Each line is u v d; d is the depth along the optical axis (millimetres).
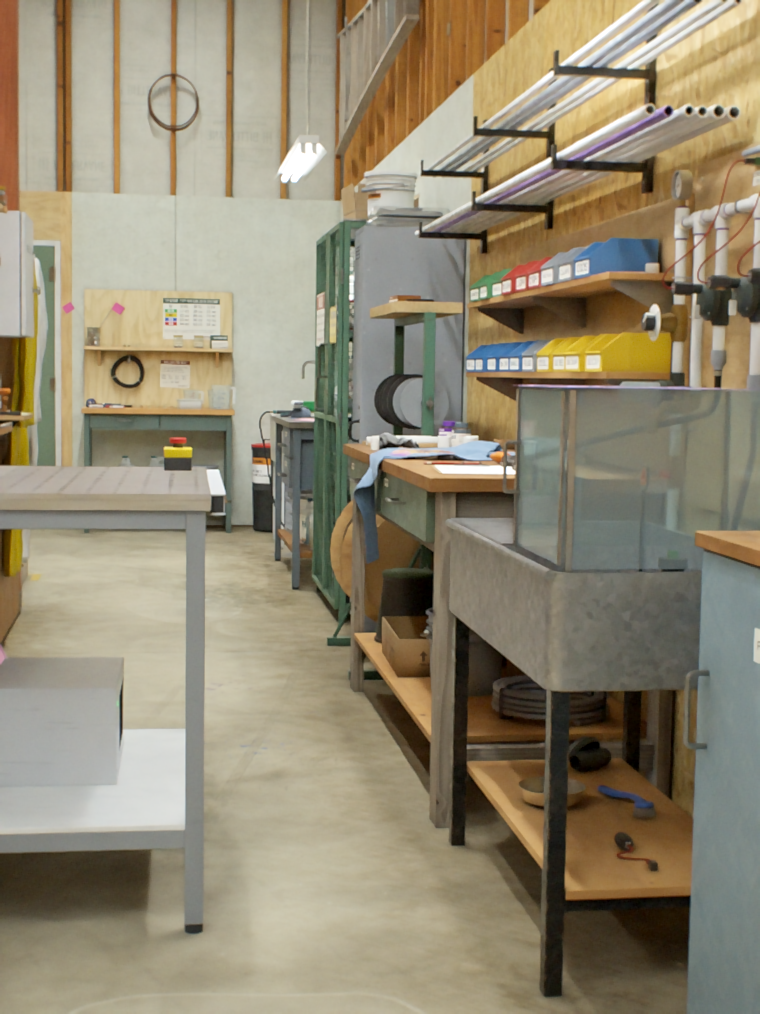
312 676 5709
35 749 3302
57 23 10762
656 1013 2719
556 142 5061
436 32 7371
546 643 2729
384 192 6947
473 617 3355
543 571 2713
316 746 4634
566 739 2743
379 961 2941
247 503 11257
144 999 2745
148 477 3428
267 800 4039
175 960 2930
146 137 10997
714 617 2387
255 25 11041
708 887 2410
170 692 5383
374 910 3221
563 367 4158
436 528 3806
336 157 11138
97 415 10577
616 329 4332
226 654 6128
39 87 10854
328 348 7229
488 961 2949
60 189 10865
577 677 2723
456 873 3469
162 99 10990
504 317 5426
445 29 7376
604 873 2870
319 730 4843
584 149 3845
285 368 11209
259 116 11104
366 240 6487
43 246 10873
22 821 3049
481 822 3870
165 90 10987
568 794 3264
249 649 6247
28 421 6424
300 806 3988
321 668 5867
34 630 6623
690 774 3769
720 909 2358
